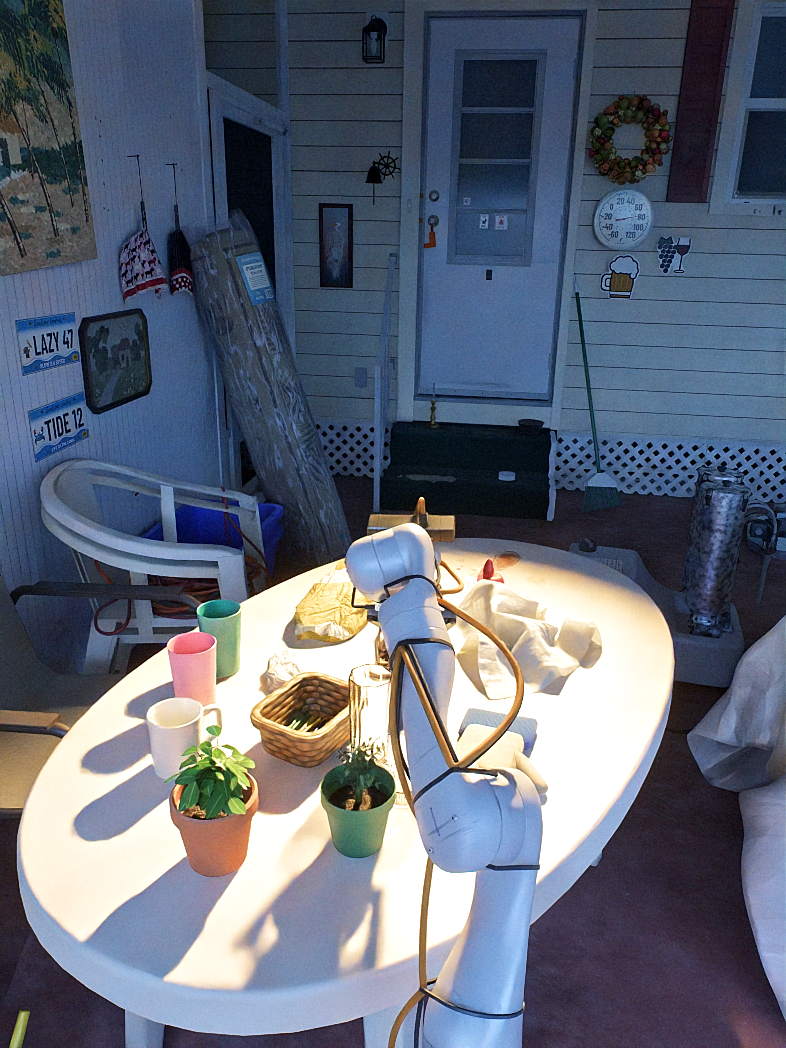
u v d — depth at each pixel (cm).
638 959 173.9
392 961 88.8
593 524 441.2
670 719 262.0
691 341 459.6
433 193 452.9
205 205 337.4
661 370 468.1
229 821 95.5
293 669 142.6
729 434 474.3
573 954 174.8
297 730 128.4
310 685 133.0
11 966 168.7
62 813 110.1
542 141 437.2
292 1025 86.3
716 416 471.8
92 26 243.5
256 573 244.6
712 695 276.6
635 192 433.5
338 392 499.8
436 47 429.0
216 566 210.6
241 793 98.5
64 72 226.5
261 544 259.0
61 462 243.4
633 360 467.9
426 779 74.5
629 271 448.4
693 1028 158.9
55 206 226.8
